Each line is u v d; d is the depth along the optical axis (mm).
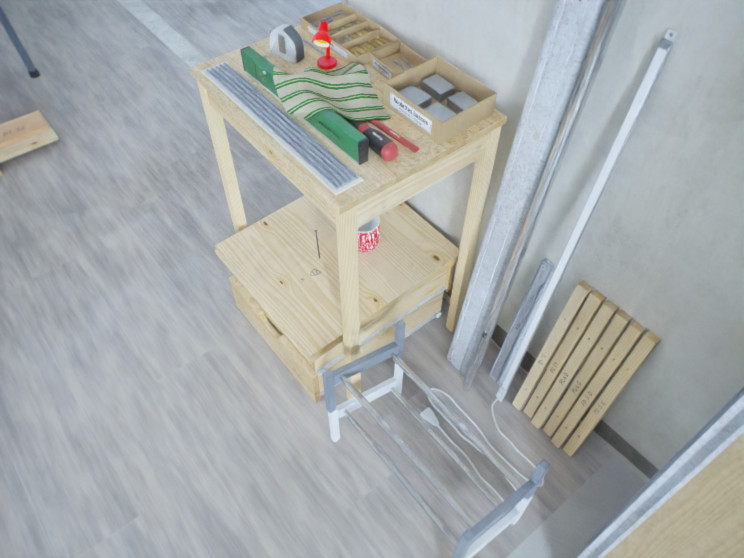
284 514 1453
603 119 1065
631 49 957
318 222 1674
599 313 1288
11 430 1584
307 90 1172
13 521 1440
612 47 982
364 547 1406
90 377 1683
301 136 1153
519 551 1402
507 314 1622
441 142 1150
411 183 1151
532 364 1645
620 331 1263
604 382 1349
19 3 2985
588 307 1305
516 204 1246
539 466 1182
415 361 1719
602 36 927
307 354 1423
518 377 1688
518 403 1610
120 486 1493
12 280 1897
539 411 1557
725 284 1034
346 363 1496
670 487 944
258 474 1513
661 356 1240
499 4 1123
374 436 1577
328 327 1465
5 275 1909
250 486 1494
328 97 1203
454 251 1597
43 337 1765
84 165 2237
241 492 1485
